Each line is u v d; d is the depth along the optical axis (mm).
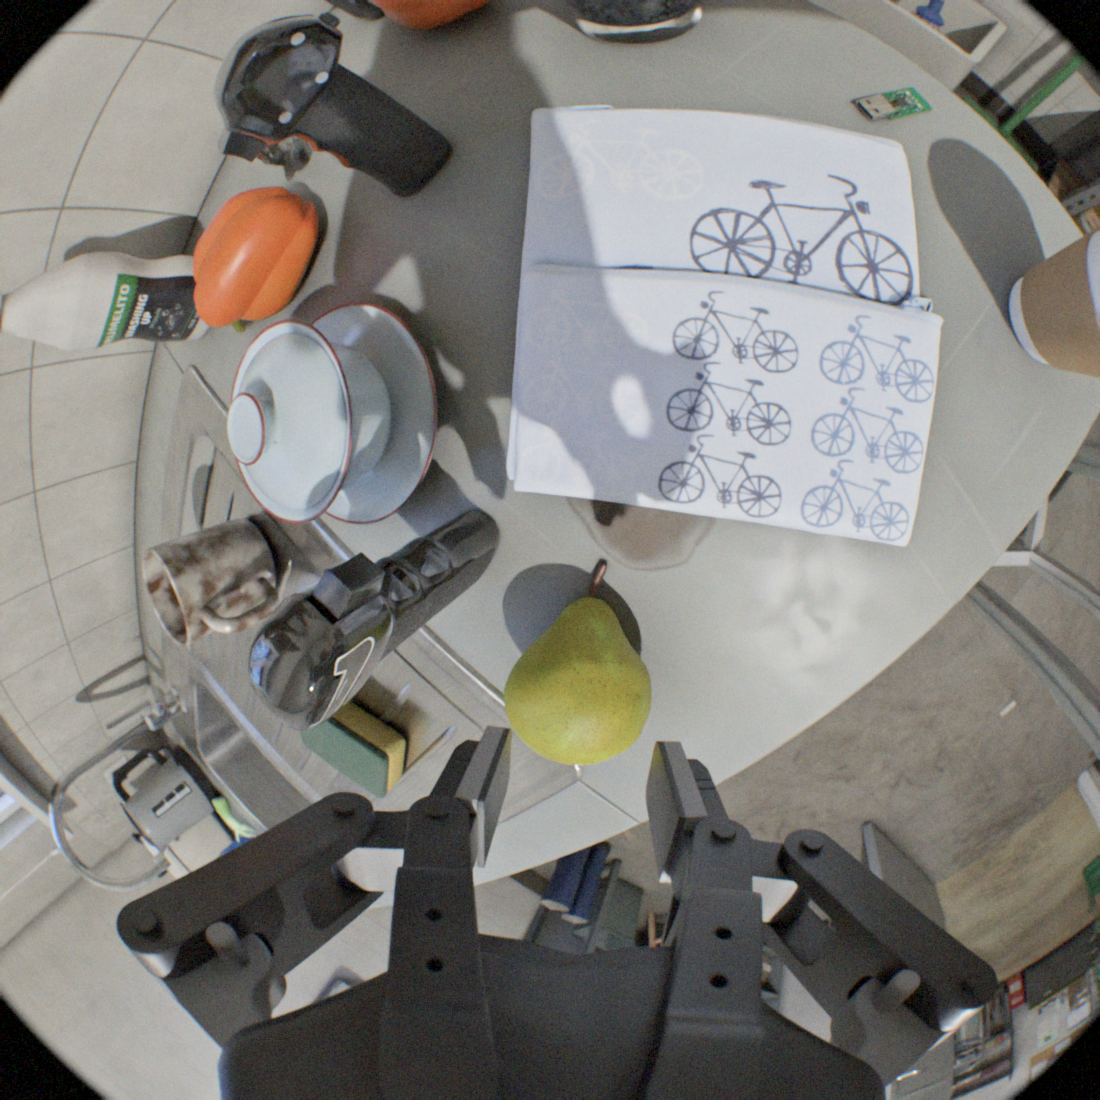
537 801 286
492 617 249
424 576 173
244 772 647
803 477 160
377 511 234
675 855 80
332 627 121
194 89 119
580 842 295
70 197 100
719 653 212
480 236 183
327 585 123
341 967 950
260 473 180
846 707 1047
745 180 131
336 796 73
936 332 118
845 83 96
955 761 958
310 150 187
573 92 141
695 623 211
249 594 282
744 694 214
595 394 178
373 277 206
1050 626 739
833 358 142
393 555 174
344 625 124
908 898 879
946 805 1005
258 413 151
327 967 920
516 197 171
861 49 79
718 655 212
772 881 62
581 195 152
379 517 230
